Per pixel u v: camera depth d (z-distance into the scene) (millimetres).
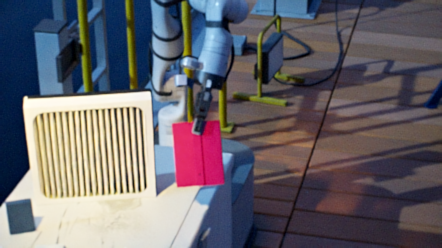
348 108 4324
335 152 4007
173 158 2864
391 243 3469
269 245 3472
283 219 3608
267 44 4350
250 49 4854
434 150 4008
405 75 4592
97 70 4089
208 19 2575
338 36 4956
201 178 2551
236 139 4106
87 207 2653
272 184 3818
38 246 2387
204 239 2587
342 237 3506
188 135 2555
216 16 2550
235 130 4172
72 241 2520
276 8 5219
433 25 5084
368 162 3937
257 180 3835
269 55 4312
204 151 2554
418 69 4645
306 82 4541
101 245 2504
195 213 2627
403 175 3851
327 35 4985
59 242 2517
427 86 4495
